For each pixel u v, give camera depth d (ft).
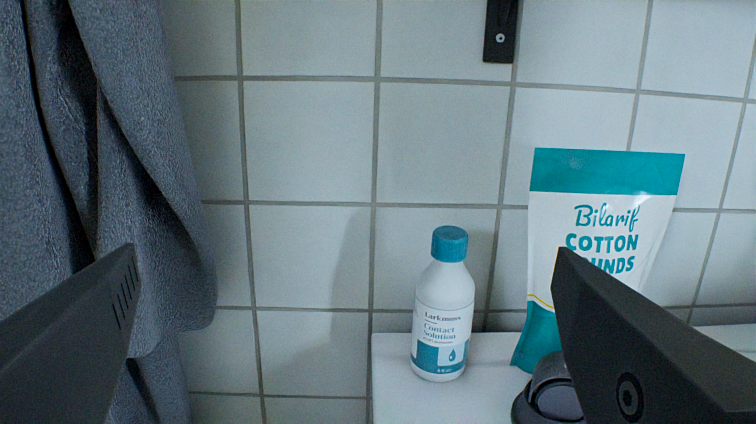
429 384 1.715
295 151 1.759
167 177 1.402
